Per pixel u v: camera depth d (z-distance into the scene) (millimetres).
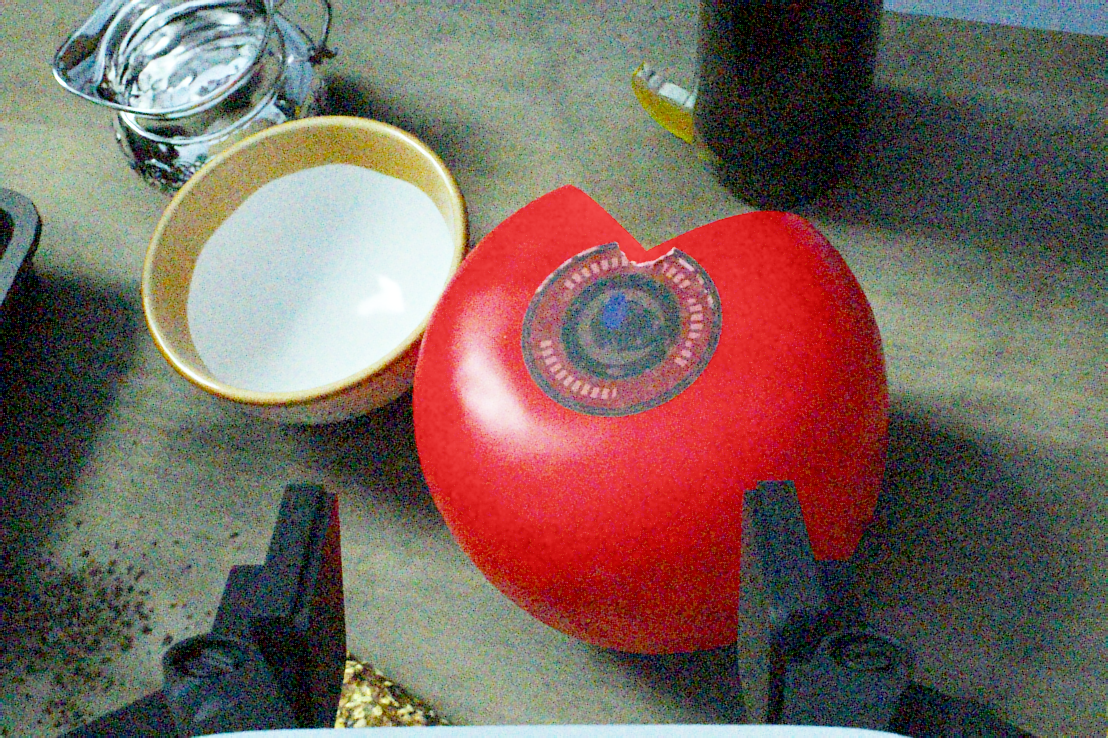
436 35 784
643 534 536
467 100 764
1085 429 641
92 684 671
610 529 537
